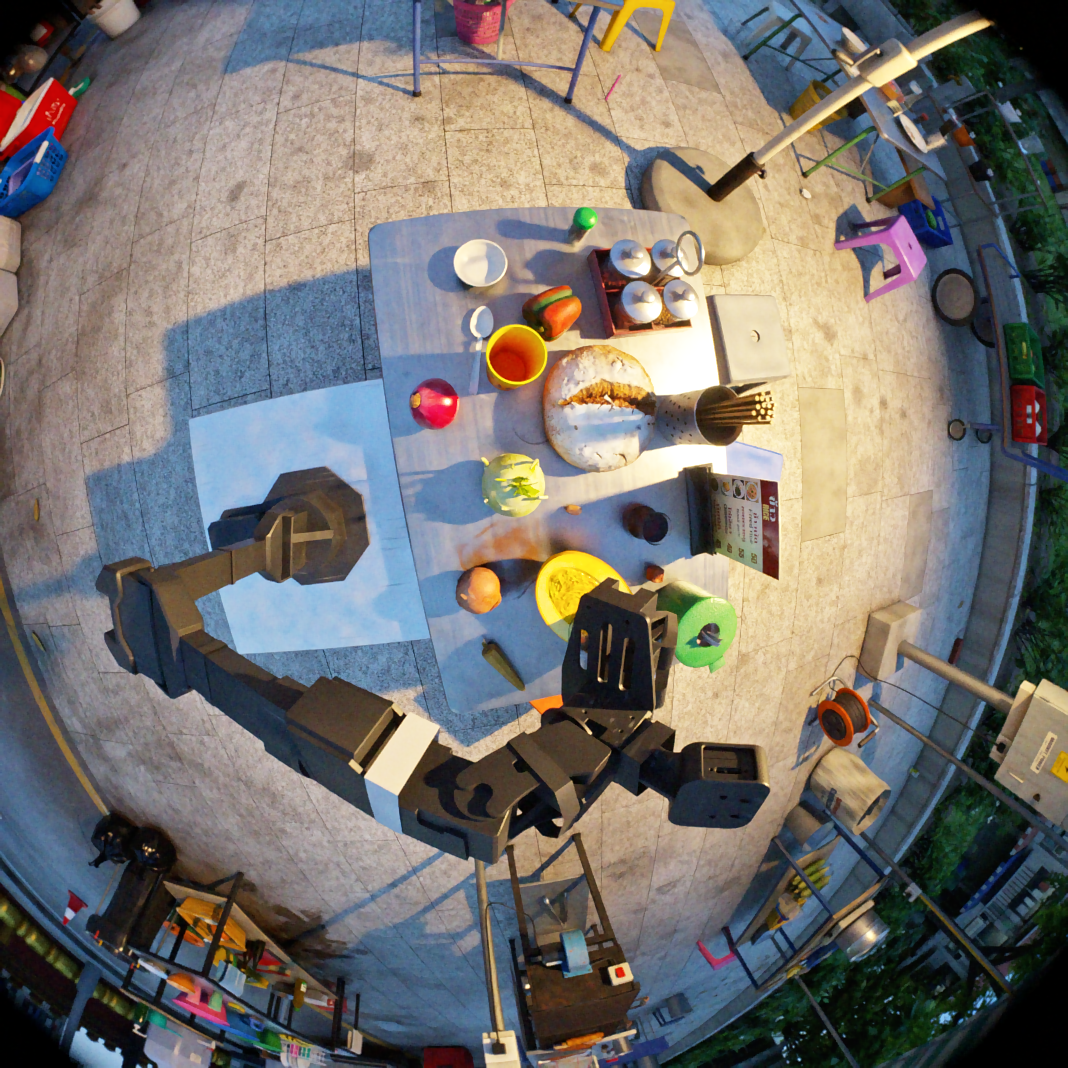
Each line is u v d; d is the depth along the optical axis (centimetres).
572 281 61.7
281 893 142.9
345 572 68.8
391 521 69.1
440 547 67.3
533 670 74.0
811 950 122.6
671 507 71.6
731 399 53.5
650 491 70.5
